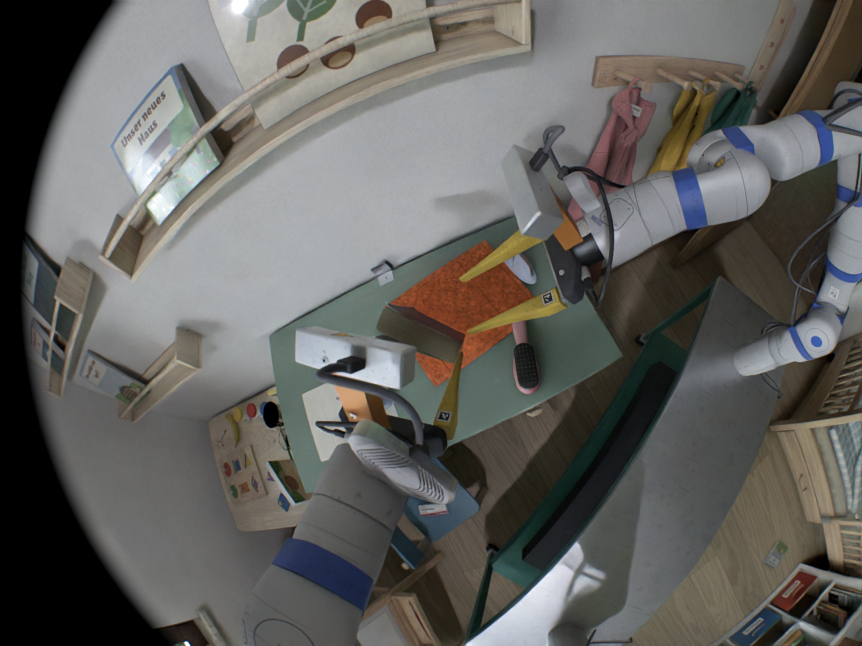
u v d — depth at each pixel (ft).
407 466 0.532
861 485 1.737
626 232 0.873
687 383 2.026
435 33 0.903
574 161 2.191
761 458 3.556
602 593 1.329
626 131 1.579
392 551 3.107
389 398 0.463
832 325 1.078
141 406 0.980
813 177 6.944
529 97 1.485
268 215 1.213
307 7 0.481
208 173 0.663
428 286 2.114
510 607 1.309
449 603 2.720
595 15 1.088
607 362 1.891
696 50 1.475
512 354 1.922
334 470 0.521
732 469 1.689
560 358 1.908
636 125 1.618
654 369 3.433
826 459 2.460
